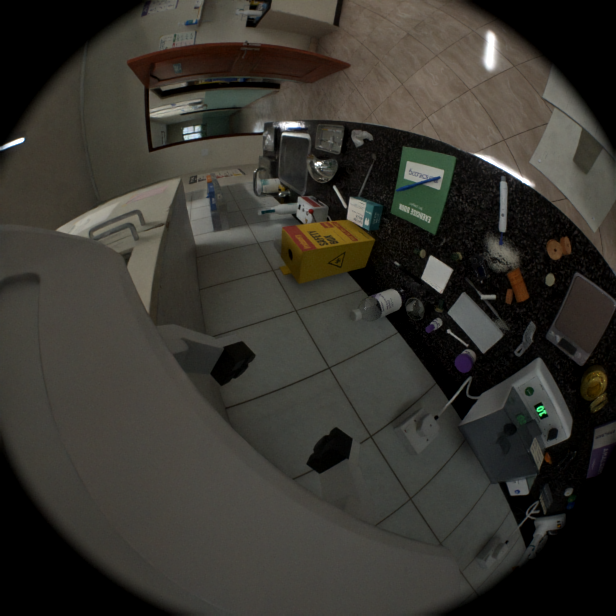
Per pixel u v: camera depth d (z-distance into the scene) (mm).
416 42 391
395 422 390
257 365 461
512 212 226
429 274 472
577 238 104
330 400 422
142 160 1389
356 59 871
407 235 509
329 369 475
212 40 625
